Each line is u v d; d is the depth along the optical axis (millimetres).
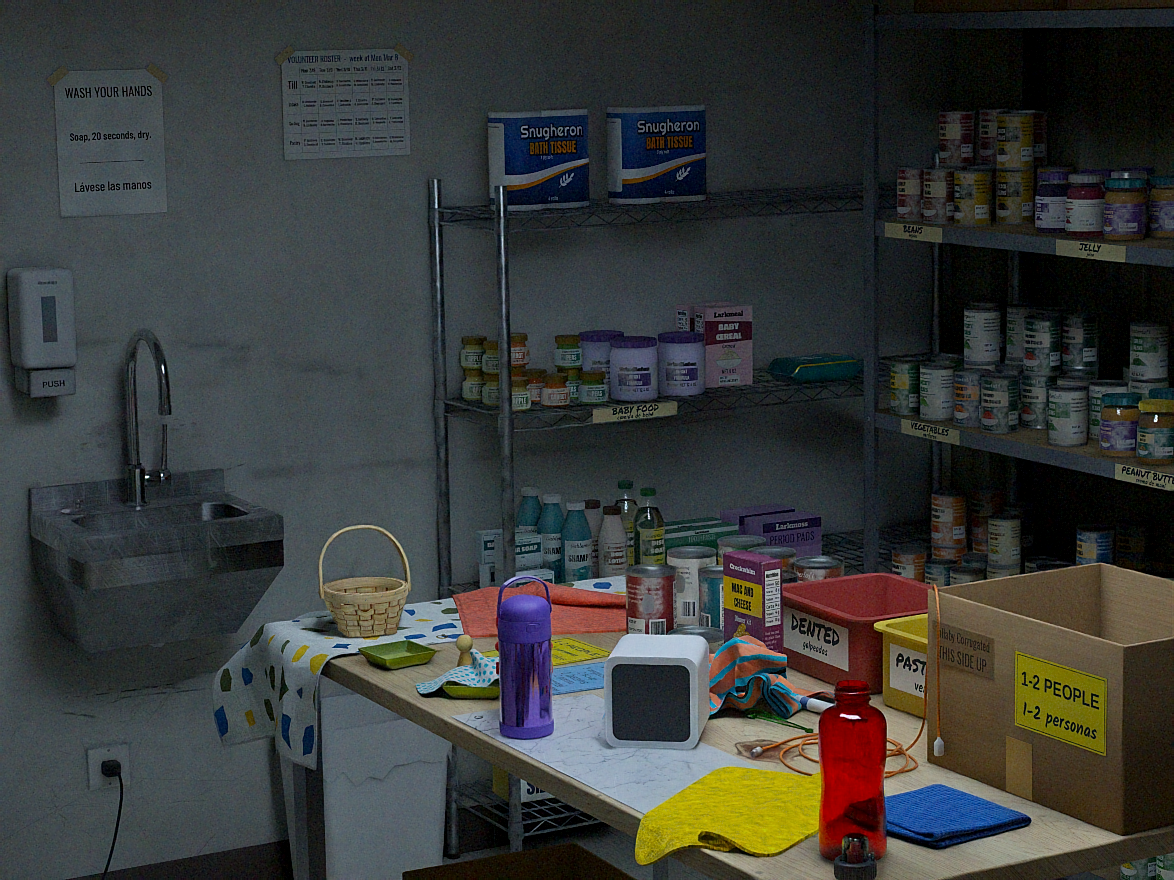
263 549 4978
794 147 5828
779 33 5769
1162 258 4729
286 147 5231
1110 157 5561
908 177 5449
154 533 4864
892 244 5994
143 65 5068
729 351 5558
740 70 5732
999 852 2886
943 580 5494
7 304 4998
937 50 5984
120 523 5059
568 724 3437
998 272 5908
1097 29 5554
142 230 5111
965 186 5276
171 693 5269
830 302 5931
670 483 5785
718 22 5689
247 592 5028
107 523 5046
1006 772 3102
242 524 4948
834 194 5595
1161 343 5160
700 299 5760
